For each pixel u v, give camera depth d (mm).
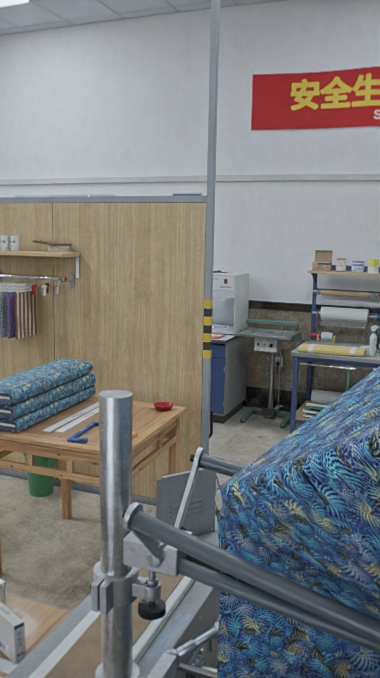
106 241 3854
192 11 5982
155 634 1479
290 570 869
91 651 1372
